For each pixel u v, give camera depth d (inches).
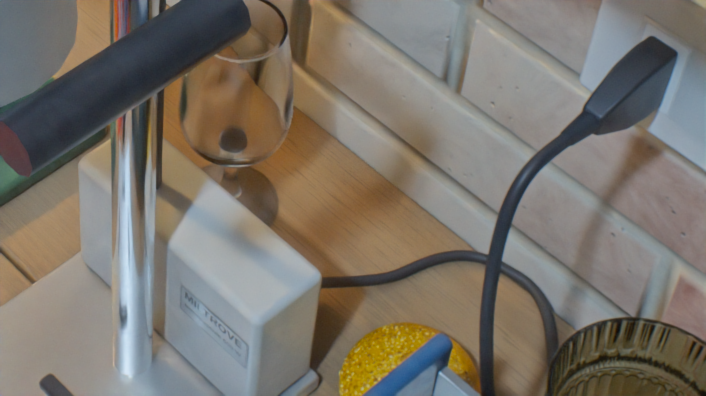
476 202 39.73
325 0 40.33
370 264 39.69
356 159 41.78
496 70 36.50
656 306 36.59
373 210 40.74
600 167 35.46
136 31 23.86
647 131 34.03
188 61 23.84
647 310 36.89
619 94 28.99
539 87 35.70
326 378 37.65
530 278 39.36
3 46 24.41
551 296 39.08
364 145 41.95
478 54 36.70
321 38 41.10
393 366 36.21
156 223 35.37
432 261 39.46
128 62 23.35
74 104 22.91
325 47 41.16
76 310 38.28
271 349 34.89
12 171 40.84
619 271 36.80
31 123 22.62
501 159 37.99
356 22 39.80
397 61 39.29
